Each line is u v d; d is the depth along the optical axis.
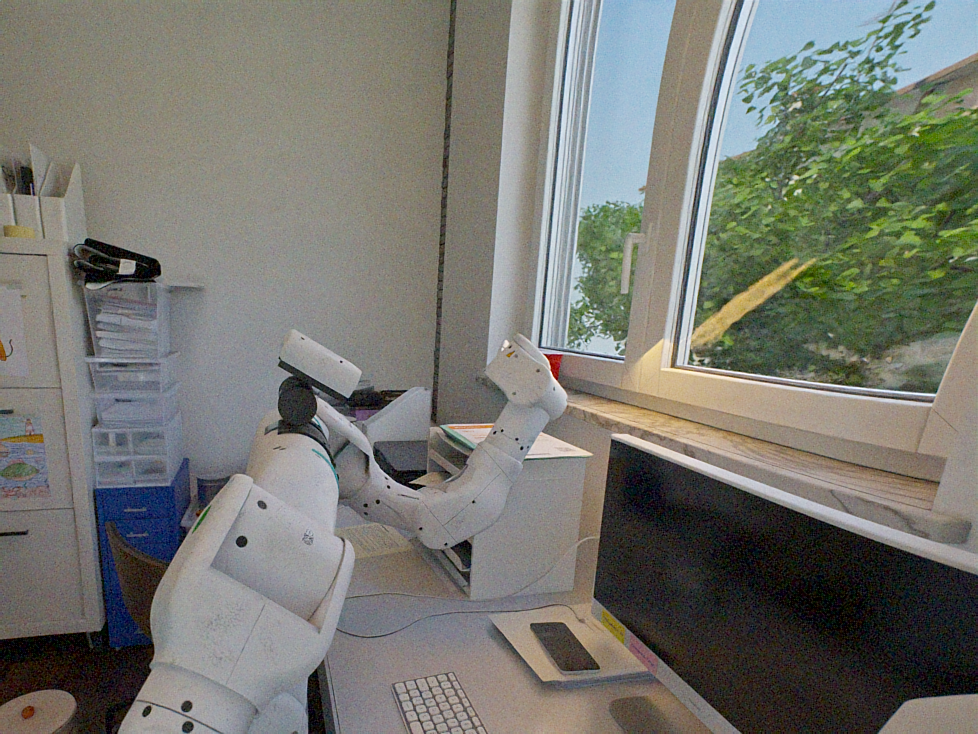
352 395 2.515
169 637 0.423
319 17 2.327
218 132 2.350
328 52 2.360
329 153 2.447
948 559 0.526
